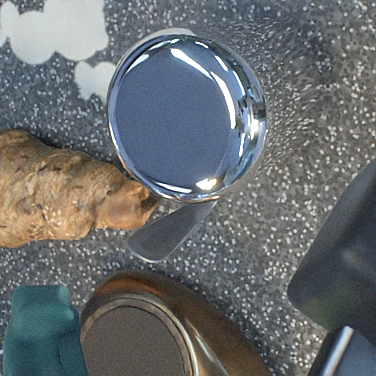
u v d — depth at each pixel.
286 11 0.475
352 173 0.474
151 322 0.504
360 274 0.123
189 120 0.409
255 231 0.503
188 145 0.413
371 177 0.132
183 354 0.491
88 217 0.513
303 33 0.467
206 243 0.518
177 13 0.503
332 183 0.480
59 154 0.522
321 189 0.483
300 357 0.504
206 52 0.401
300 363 0.504
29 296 0.251
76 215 0.512
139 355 0.507
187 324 0.494
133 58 0.417
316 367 0.141
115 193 0.507
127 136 0.427
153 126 0.419
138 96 0.419
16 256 0.579
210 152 0.408
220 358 0.487
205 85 0.402
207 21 0.496
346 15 0.462
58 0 0.534
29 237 0.528
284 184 0.492
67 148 0.549
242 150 0.403
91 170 0.511
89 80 0.534
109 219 0.511
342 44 0.465
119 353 0.515
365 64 0.461
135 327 0.510
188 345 0.491
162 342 0.499
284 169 0.490
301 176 0.487
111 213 0.509
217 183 0.412
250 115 0.399
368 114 0.465
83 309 0.538
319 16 0.468
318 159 0.481
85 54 0.532
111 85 0.427
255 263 0.507
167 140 0.417
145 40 0.416
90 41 0.529
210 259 0.518
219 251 0.515
